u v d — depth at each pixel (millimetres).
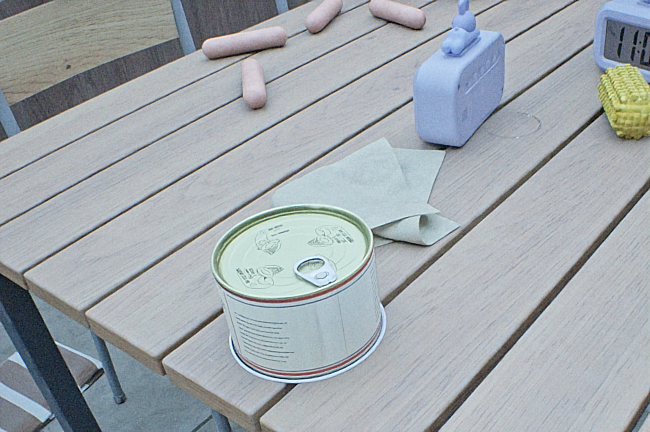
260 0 2190
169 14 1197
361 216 541
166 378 1542
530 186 589
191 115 770
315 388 432
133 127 762
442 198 586
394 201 570
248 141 704
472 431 395
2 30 1006
